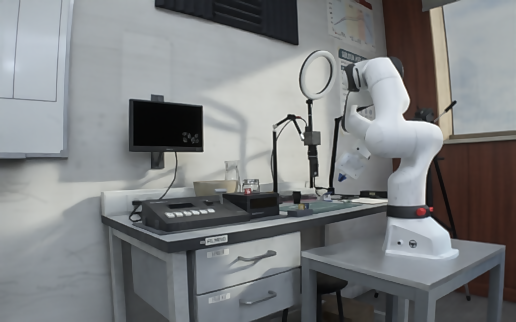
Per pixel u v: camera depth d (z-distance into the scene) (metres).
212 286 0.894
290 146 1.952
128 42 1.384
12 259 1.085
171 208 1.012
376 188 2.509
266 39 1.868
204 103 1.609
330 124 2.186
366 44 2.499
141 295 1.176
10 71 1.088
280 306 1.045
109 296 1.296
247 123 1.765
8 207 1.088
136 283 1.212
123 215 1.264
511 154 1.976
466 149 2.210
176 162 1.413
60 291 1.180
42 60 1.157
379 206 1.393
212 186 1.292
